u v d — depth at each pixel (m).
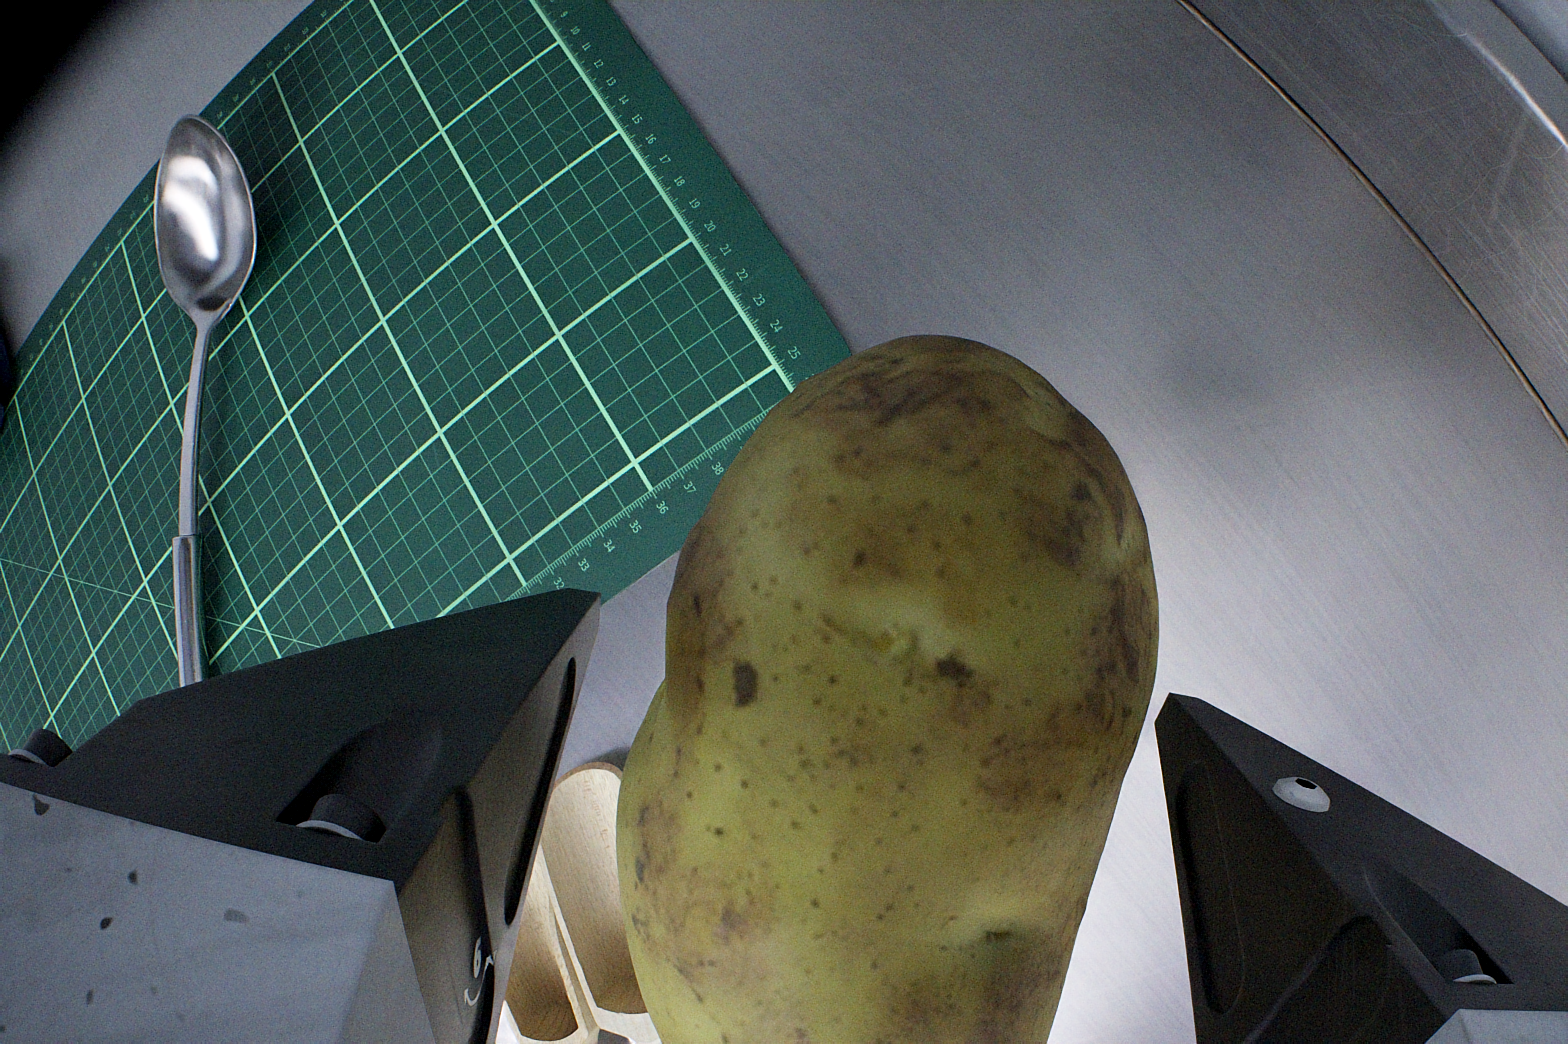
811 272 0.279
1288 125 0.259
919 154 0.270
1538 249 0.209
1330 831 0.093
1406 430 0.276
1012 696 0.100
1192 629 0.293
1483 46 0.163
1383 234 0.264
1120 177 0.267
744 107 0.269
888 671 0.098
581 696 0.309
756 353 0.282
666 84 0.265
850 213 0.275
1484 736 0.293
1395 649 0.290
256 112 0.269
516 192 0.275
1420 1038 0.067
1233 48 0.253
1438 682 0.291
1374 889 0.085
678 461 0.290
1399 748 0.296
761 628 0.099
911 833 0.100
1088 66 0.260
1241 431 0.281
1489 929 0.080
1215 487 0.285
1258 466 0.282
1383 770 0.297
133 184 0.278
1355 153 0.252
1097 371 0.280
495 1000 0.082
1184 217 0.268
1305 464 0.281
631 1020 0.303
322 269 0.282
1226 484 0.284
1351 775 0.298
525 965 0.321
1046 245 0.273
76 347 0.292
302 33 0.261
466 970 0.073
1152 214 0.269
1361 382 0.275
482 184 0.274
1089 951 0.315
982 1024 0.110
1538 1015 0.064
